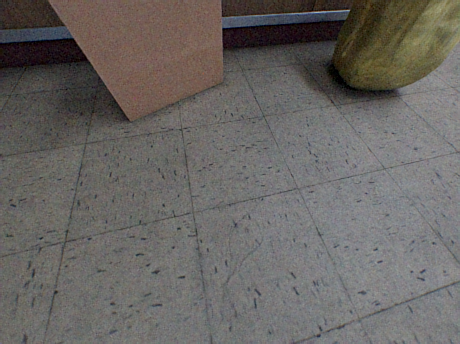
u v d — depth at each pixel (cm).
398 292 36.2
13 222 40.2
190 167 49.3
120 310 33.0
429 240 41.7
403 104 67.0
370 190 47.9
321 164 51.6
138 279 35.6
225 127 57.5
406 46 48.9
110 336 31.2
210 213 43.0
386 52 51.5
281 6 70.4
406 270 38.3
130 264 36.9
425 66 55.9
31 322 31.7
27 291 33.9
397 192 47.9
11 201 42.6
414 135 59.0
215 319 32.9
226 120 59.1
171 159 50.4
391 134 58.8
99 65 41.6
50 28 59.3
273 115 61.2
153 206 43.3
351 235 41.6
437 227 43.4
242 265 37.6
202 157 51.2
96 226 40.4
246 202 44.7
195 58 55.4
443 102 68.6
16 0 52.8
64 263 36.5
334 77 74.3
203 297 34.5
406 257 39.6
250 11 69.4
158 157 50.6
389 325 33.4
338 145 55.5
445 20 46.6
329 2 73.3
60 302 33.3
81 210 42.1
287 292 35.4
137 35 42.5
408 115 64.0
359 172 50.7
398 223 43.5
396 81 61.5
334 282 36.6
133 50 44.0
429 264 39.1
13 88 63.1
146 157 50.4
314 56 82.4
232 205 44.2
